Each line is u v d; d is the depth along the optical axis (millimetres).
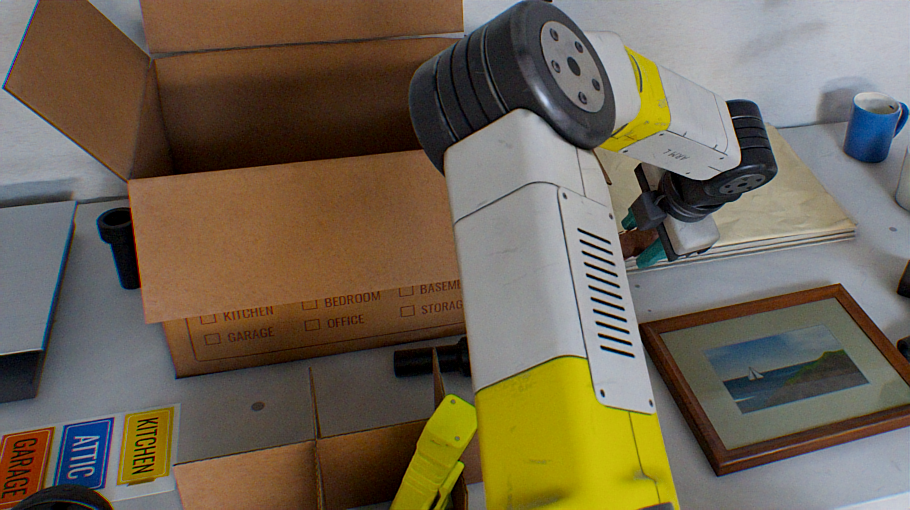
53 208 1325
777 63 1679
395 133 1392
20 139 1360
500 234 555
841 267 1411
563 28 625
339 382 1161
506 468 504
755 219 1448
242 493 957
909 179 1517
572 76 607
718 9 1585
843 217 1467
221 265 1024
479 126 591
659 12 1555
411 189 1076
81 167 1408
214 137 1313
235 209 1025
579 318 519
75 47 1075
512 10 596
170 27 1222
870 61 1738
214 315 1115
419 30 1320
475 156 584
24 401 1106
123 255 1241
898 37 1727
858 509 1068
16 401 1105
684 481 1073
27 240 1265
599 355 517
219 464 928
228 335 1135
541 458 494
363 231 1063
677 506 516
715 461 1079
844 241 1465
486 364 534
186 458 1055
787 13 1629
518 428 508
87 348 1180
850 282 1384
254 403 1125
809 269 1403
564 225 545
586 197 579
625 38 1562
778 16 1627
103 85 1077
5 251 1244
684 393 1157
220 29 1241
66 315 1225
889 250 1454
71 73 1032
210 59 1254
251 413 1113
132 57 1182
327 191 1051
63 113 970
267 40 1265
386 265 1073
